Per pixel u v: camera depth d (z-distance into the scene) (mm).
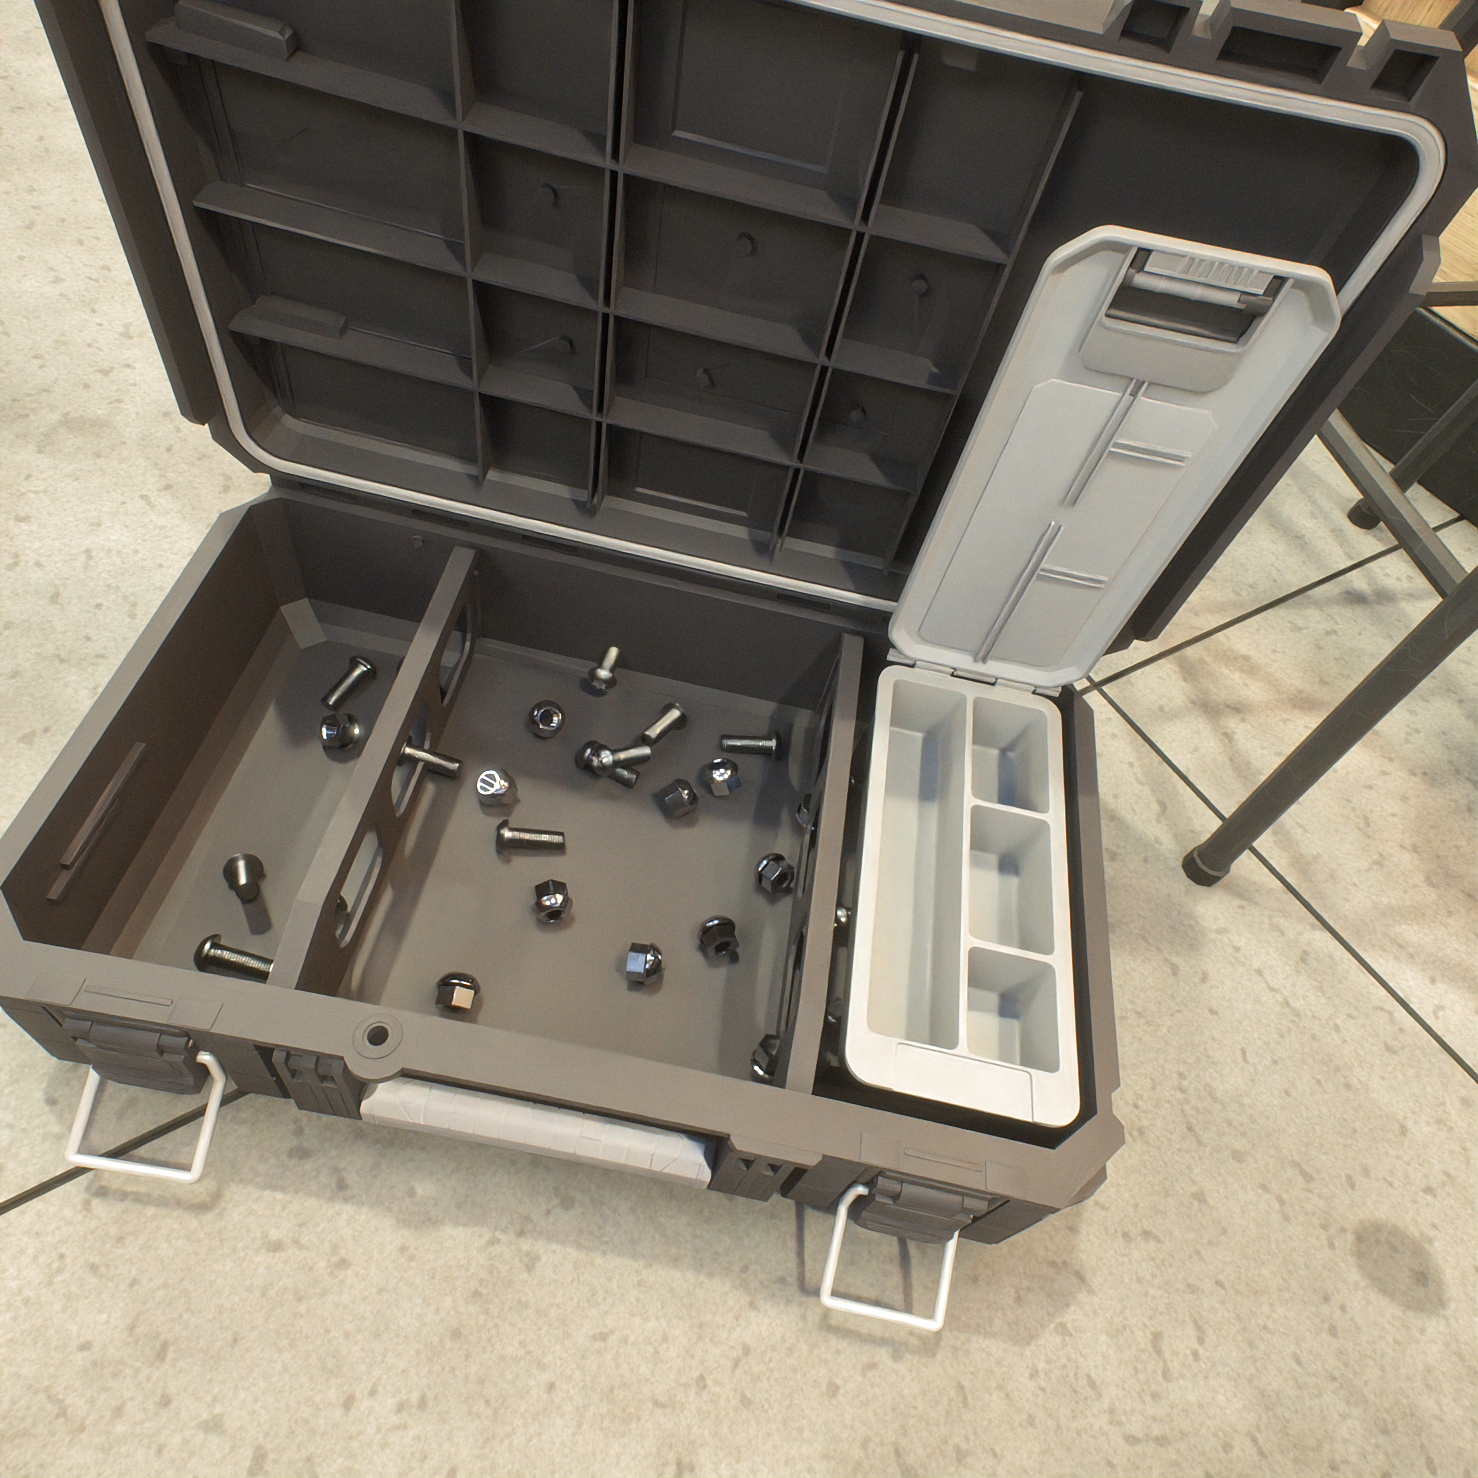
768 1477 524
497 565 685
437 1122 538
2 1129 561
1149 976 710
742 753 733
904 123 472
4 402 844
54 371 872
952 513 571
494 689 732
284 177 539
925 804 669
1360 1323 609
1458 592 584
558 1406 527
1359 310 478
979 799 678
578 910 648
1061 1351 575
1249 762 830
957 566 600
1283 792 688
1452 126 421
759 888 675
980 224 500
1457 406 899
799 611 681
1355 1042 706
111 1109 572
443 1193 571
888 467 606
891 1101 595
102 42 475
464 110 480
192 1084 519
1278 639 914
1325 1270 621
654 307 546
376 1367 525
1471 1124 687
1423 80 411
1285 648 909
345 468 654
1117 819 780
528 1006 610
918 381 545
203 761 664
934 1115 601
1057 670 657
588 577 681
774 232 518
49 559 767
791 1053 519
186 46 477
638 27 454
